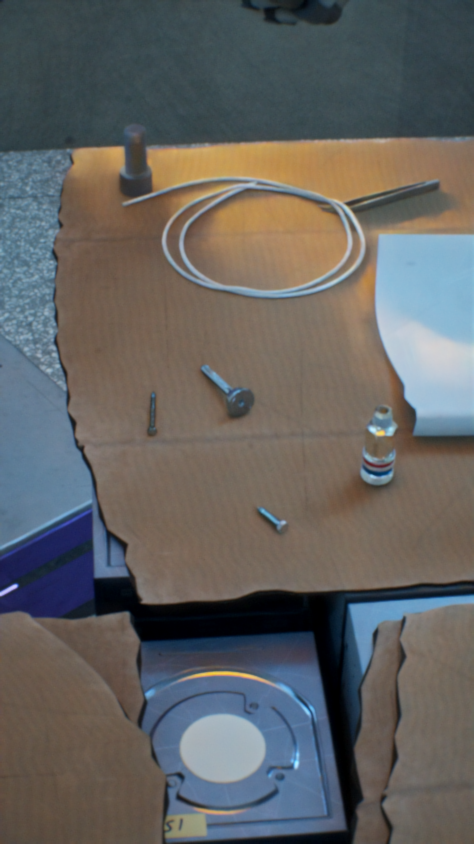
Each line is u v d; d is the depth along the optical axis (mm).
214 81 3234
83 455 1107
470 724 915
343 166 1415
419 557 1033
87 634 976
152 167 1411
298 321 1229
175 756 960
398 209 1360
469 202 1371
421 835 854
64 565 2098
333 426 1133
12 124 3257
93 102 3241
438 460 1106
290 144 1443
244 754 961
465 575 1019
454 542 1044
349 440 1121
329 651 1115
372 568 1024
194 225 1335
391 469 1080
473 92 3304
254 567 1023
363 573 1020
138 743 903
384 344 1205
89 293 1257
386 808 868
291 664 1020
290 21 1227
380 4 3142
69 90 3215
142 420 1135
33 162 3269
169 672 1013
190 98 3256
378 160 1424
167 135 3314
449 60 3245
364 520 1059
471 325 1227
